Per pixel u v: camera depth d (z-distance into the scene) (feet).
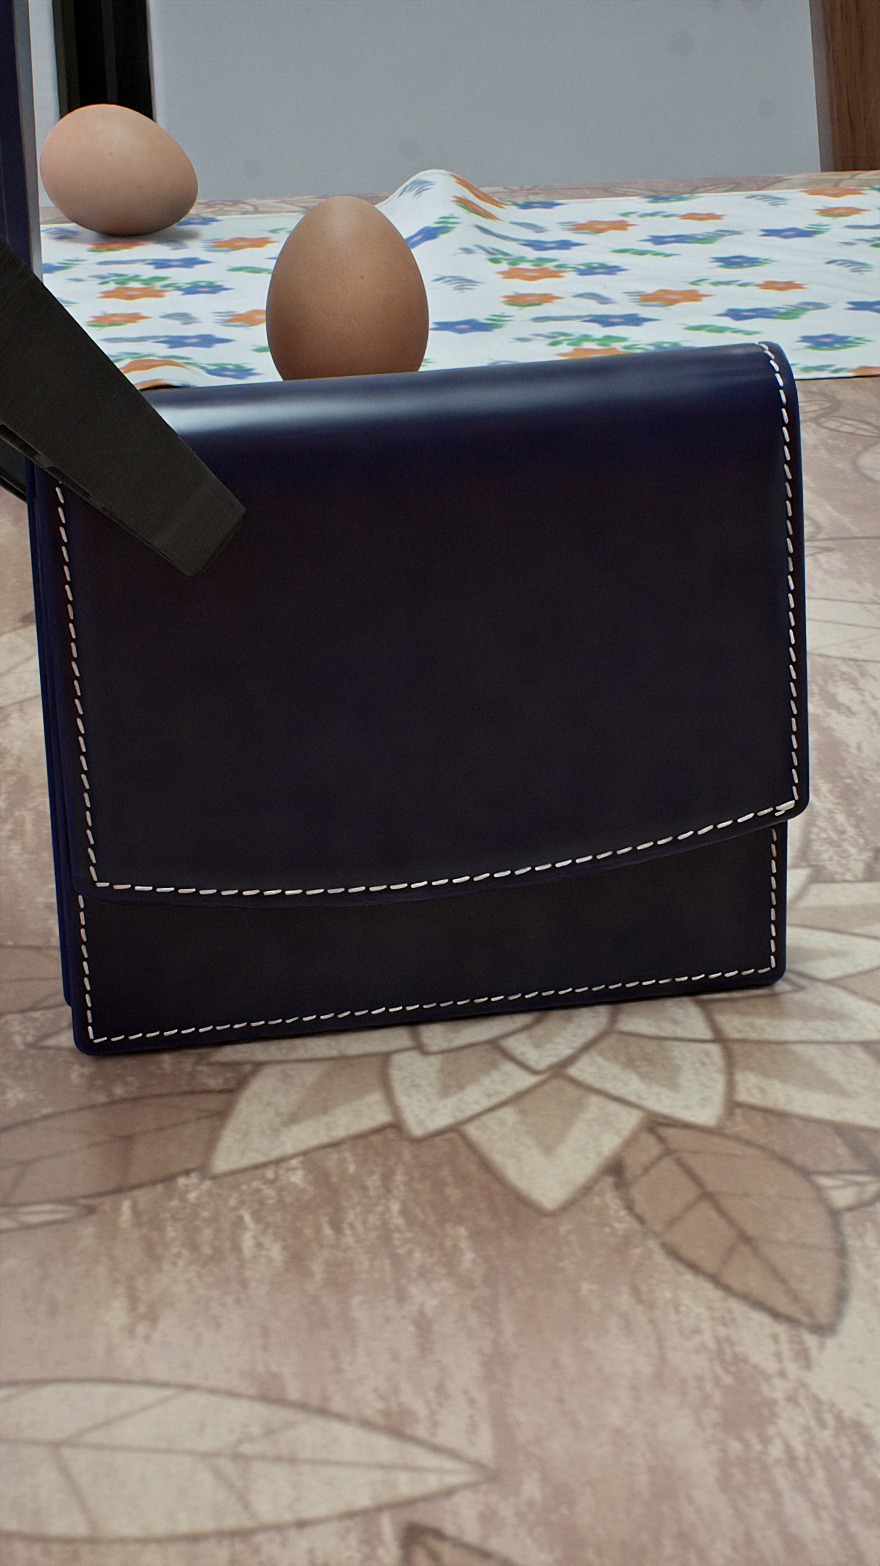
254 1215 1.459
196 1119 1.552
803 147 5.935
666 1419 1.288
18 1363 1.341
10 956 1.745
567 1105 1.557
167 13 5.685
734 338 3.123
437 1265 1.411
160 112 5.748
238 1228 1.448
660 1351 1.338
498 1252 1.421
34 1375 1.331
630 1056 1.607
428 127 5.823
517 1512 1.228
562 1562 1.196
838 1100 1.555
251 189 5.816
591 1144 1.518
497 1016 1.656
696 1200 1.462
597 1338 1.349
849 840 1.876
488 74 5.804
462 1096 1.569
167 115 5.748
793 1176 1.482
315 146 5.805
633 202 3.832
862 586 2.350
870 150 4.273
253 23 5.713
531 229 3.682
